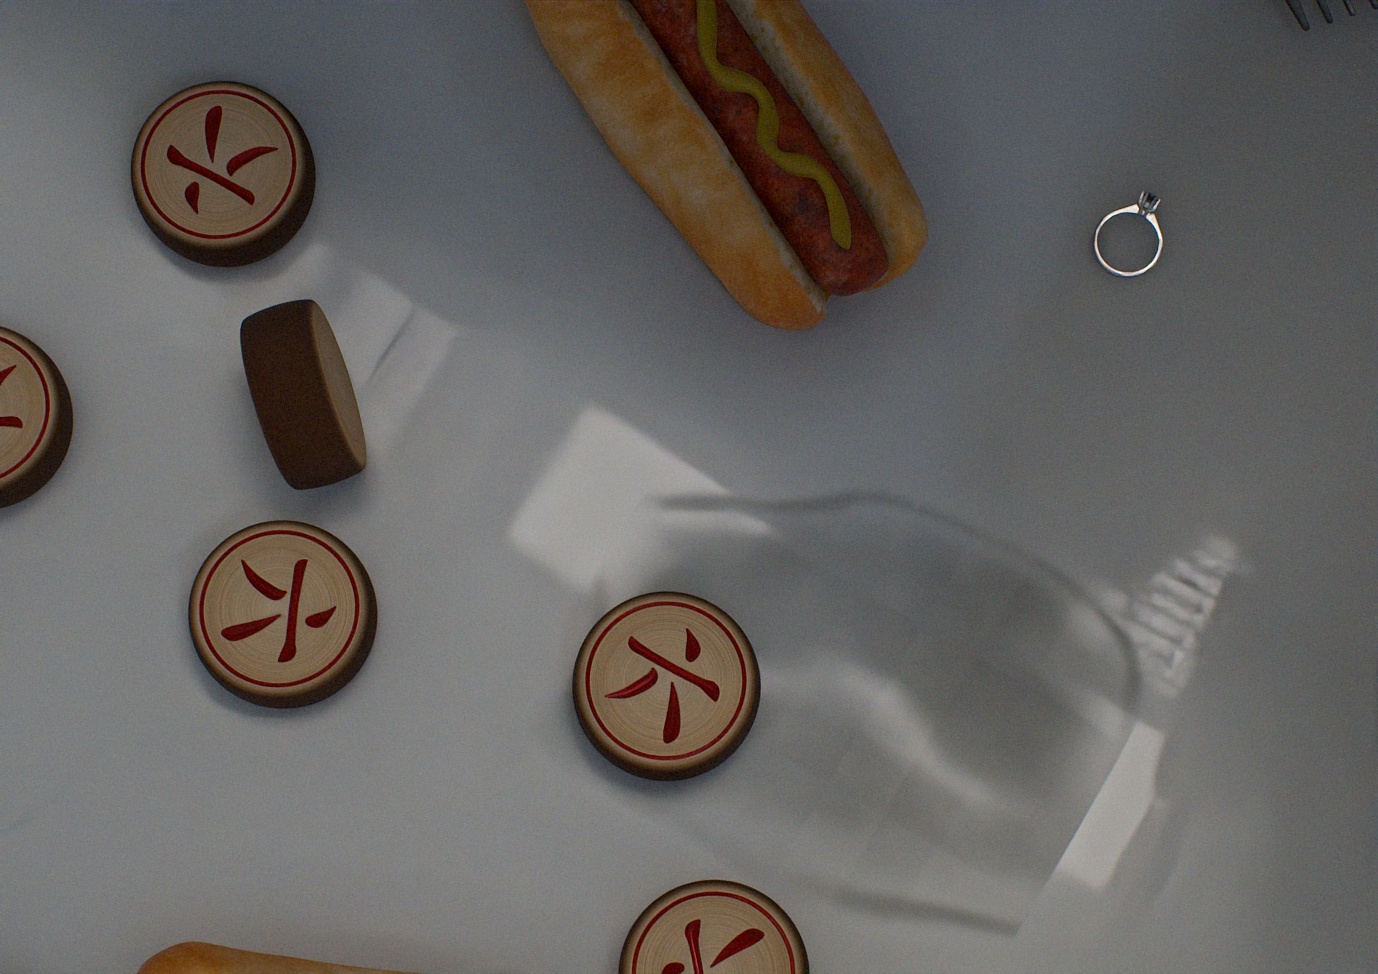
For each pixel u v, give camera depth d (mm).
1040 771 958
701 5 956
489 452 980
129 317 988
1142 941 945
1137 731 961
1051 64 1004
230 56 1003
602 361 986
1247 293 988
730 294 990
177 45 1004
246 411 982
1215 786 954
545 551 975
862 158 954
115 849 957
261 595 951
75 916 953
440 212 995
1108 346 986
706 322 988
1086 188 996
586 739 963
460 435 981
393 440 981
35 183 995
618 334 988
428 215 995
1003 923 950
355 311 989
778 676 964
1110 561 972
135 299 989
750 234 946
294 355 935
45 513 976
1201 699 961
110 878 955
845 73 969
